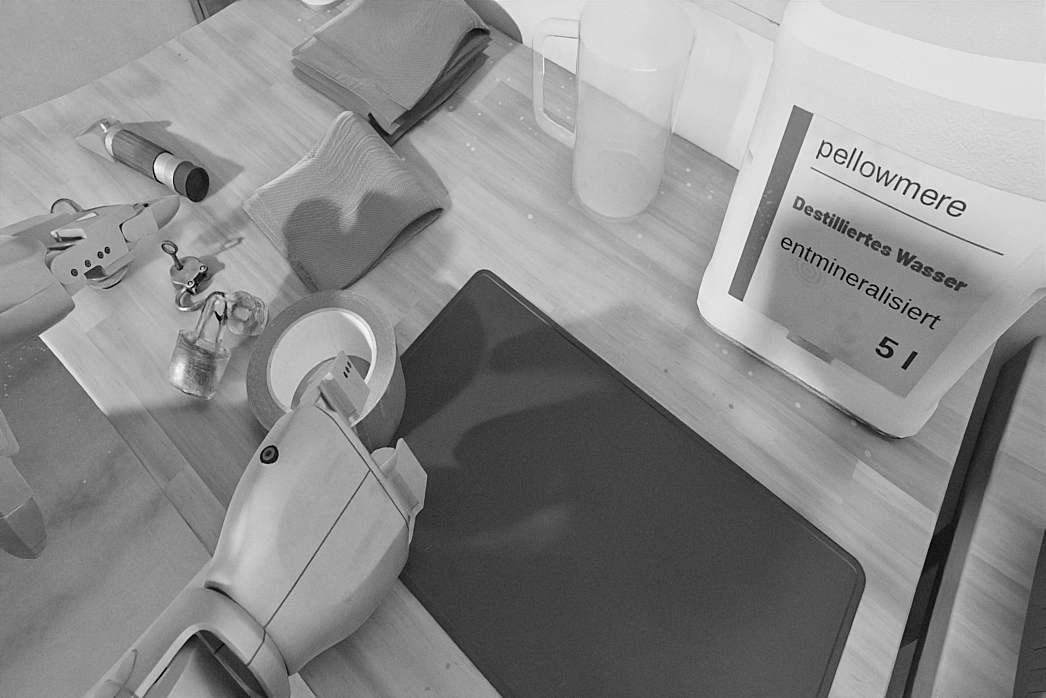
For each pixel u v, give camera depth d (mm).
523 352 503
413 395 482
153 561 1322
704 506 437
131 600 1282
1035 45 313
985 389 571
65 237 372
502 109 666
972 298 367
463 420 471
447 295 535
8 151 620
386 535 297
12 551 371
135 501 1390
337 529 278
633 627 396
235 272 546
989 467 462
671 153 631
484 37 688
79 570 1315
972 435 603
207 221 578
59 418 1497
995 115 312
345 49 659
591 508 436
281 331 457
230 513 265
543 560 417
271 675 238
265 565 252
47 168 610
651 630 395
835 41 337
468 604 402
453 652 389
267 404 424
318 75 669
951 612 407
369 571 285
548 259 557
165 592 1290
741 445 463
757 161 406
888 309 403
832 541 425
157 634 230
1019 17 326
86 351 503
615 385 488
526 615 399
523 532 427
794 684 380
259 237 568
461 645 390
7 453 357
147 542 1343
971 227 346
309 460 276
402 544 305
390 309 527
